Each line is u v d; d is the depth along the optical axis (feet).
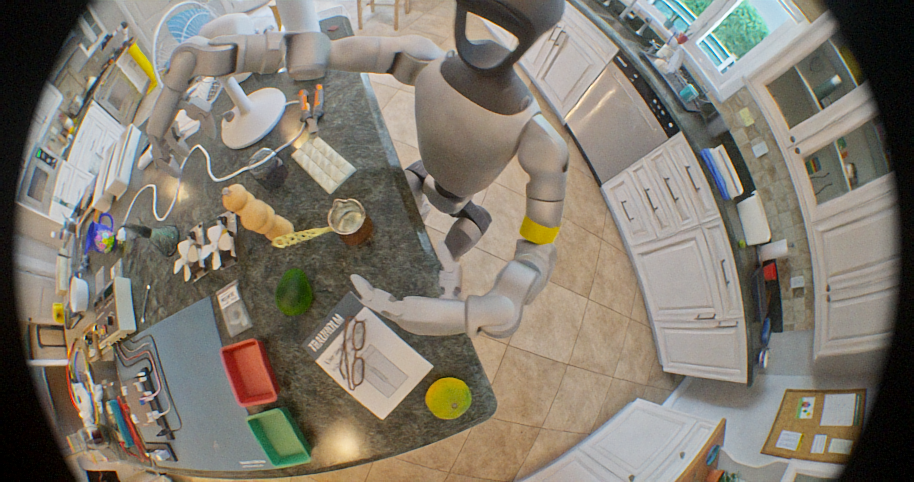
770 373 2.374
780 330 2.237
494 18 0.622
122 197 1.054
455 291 1.086
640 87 3.176
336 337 1.350
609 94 3.914
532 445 4.112
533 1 0.485
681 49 2.453
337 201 1.309
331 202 1.528
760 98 1.441
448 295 1.046
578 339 4.738
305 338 1.327
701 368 3.438
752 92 1.531
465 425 1.402
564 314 4.796
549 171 1.107
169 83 0.398
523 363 4.456
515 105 1.040
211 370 1.104
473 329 0.938
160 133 0.498
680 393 4.653
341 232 1.276
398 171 1.691
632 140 3.941
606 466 2.974
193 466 0.778
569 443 4.214
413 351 1.413
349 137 1.643
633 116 3.657
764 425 1.541
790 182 1.708
